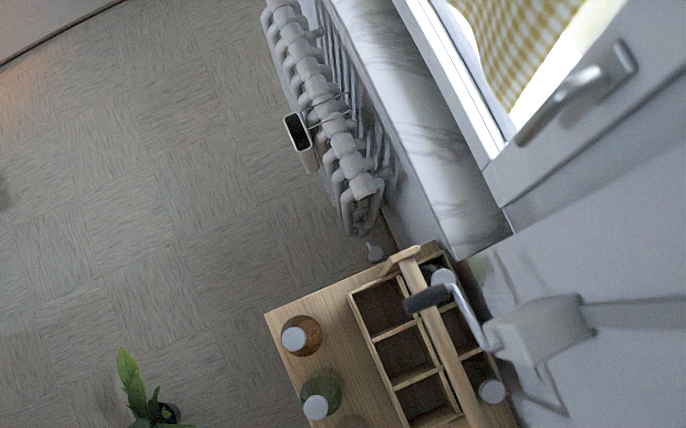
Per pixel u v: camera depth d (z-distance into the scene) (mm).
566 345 487
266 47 1917
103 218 1819
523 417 942
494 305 840
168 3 1963
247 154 1847
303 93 1149
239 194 1823
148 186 1835
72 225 1817
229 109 1878
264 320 1748
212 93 1890
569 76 453
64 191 1840
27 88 1919
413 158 857
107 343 1742
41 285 1781
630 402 465
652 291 363
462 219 838
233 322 1748
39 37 1825
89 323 1755
